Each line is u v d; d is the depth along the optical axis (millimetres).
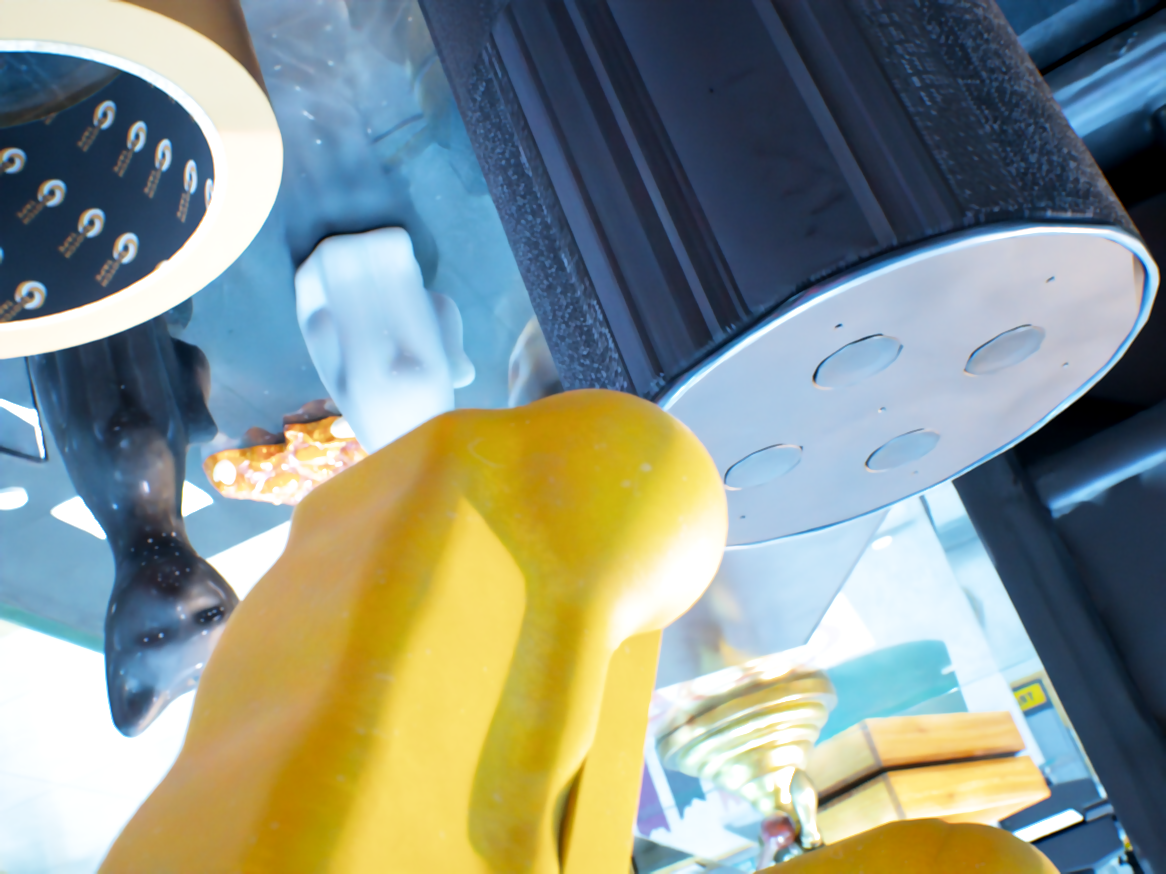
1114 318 213
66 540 495
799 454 219
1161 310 460
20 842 4025
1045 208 181
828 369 196
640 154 195
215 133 251
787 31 192
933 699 1220
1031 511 392
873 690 1112
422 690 77
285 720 74
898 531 786
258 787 68
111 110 297
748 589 722
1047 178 185
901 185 180
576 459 93
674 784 1177
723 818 1391
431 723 76
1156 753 362
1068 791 2176
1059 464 402
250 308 412
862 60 189
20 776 3571
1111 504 397
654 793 1182
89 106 301
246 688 81
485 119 227
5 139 299
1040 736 1600
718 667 831
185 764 78
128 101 295
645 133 195
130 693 326
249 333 423
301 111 348
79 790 3803
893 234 177
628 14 201
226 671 84
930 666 1105
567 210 206
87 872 4498
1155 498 392
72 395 346
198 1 235
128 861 71
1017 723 1471
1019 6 405
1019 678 1264
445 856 70
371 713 72
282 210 379
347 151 366
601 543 91
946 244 176
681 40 196
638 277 193
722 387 190
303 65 335
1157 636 382
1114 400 459
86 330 290
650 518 92
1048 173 186
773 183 183
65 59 309
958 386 217
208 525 519
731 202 186
